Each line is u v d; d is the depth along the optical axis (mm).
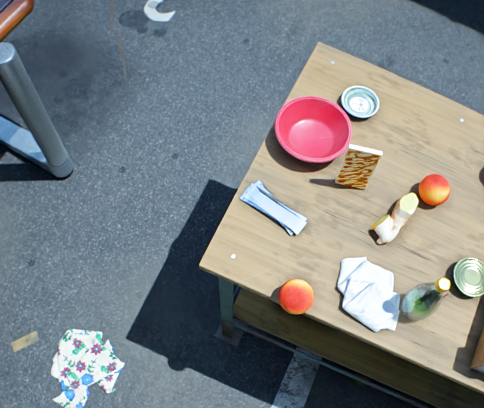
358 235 1228
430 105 1349
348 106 1306
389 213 1251
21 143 1970
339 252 1211
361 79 1345
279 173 1246
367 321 1157
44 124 1681
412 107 1340
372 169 1168
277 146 1264
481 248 1256
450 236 1255
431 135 1324
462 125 1344
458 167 1308
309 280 1186
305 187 1244
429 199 1226
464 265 1209
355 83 1339
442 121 1340
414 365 1734
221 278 1301
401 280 1211
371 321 1156
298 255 1198
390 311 1170
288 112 1246
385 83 1351
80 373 1816
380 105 1330
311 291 1123
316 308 1172
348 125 1239
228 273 1170
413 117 1332
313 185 1248
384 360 1727
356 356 1720
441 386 1726
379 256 1220
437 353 1176
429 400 1709
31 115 1603
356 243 1222
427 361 1169
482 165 1319
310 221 1223
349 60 1357
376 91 1340
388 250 1226
